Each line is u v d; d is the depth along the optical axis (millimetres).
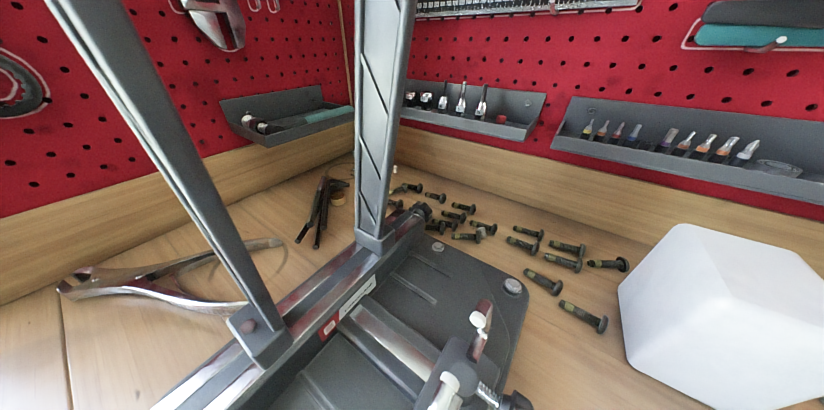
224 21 317
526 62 309
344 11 440
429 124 444
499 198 417
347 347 203
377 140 166
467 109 383
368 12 124
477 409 145
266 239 307
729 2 190
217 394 149
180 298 237
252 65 360
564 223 360
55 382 194
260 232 344
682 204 280
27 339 222
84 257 285
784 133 215
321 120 365
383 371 178
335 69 479
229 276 280
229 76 342
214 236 88
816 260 239
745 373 153
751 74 213
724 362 157
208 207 80
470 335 211
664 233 303
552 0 234
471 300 240
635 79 258
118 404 182
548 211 381
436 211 386
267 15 354
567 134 307
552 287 256
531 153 358
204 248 318
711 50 220
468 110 383
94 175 272
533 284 271
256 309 170
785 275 156
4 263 241
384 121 154
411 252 290
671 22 226
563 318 238
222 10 296
